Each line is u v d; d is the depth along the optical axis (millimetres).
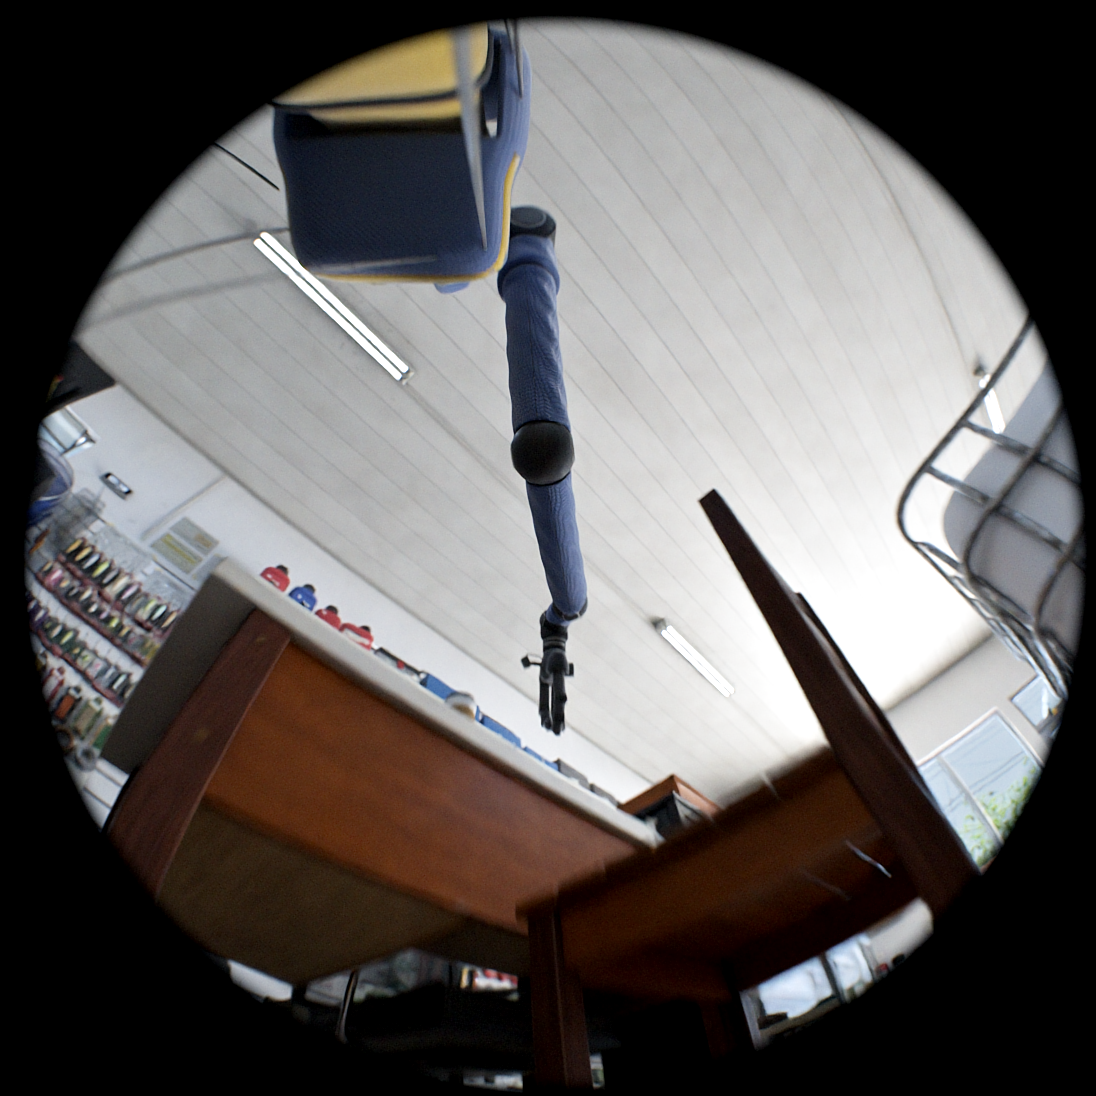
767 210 2603
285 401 2927
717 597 4004
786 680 4600
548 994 387
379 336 2795
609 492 3441
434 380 2959
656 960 514
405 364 2864
